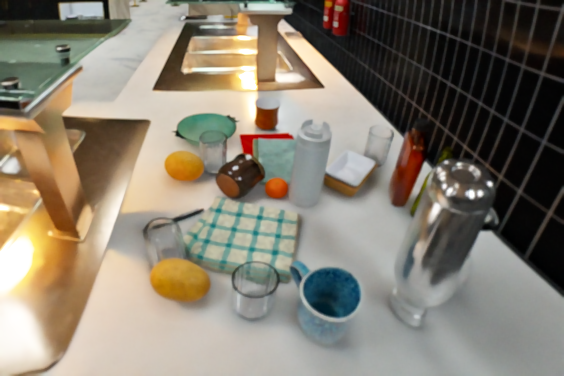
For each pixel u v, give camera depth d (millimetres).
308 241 483
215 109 1030
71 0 5061
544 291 348
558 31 882
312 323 278
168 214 559
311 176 552
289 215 539
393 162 702
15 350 287
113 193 602
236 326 318
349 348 288
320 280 345
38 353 284
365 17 2820
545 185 905
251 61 1667
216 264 424
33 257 396
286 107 1042
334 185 617
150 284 384
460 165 269
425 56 1880
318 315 266
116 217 534
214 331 311
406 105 2087
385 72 2434
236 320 327
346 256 435
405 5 2130
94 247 444
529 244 954
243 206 563
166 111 1008
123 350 287
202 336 304
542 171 916
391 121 2288
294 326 315
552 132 891
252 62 1668
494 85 1221
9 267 372
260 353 286
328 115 978
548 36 920
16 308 322
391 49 2346
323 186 641
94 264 406
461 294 338
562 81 866
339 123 923
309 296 349
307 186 560
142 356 283
